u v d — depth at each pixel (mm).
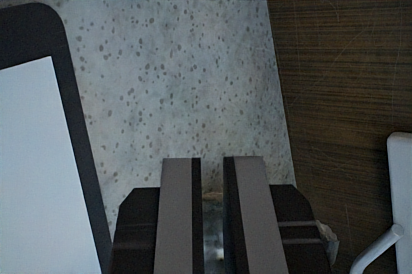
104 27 198
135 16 208
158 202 89
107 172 206
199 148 245
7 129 168
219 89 251
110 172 207
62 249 189
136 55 211
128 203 89
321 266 76
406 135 248
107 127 204
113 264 77
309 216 86
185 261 71
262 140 282
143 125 218
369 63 250
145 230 83
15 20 168
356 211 292
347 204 294
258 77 273
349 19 247
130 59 209
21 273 178
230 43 253
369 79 253
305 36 266
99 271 203
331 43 258
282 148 297
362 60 251
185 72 233
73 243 192
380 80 250
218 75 249
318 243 81
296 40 270
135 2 207
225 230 96
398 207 262
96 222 201
